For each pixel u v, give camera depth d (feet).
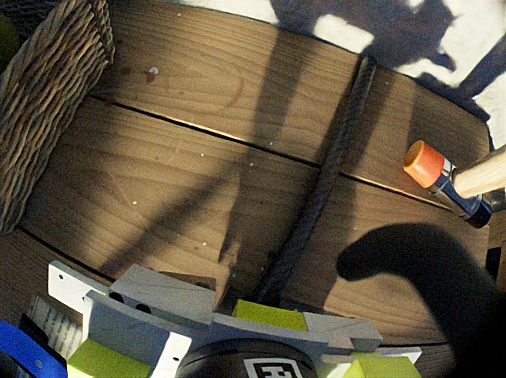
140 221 0.680
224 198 0.709
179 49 0.862
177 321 0.323
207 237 0.674
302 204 0.709
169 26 0.898
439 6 0.572
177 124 0.775
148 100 0.795
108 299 0.308
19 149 0.538
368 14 0.735
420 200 0.730
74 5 0.495
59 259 0.628
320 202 0.651
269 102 0.806
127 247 0.655
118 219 0.678
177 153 0.745
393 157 0.763
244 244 0.671
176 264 0.648
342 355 0.293
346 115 0.749
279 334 0.282
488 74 0.658
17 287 0.583
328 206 0.709
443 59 0.733
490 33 0.524
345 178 0.737
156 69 0.833
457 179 0.608
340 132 0.727
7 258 0.609
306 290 0.633
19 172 0.577
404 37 0.746
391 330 0.583
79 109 0.781
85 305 0.297
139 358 0.294
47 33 0.461
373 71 0.816
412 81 0.871
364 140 0.778
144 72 0.827
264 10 0.883
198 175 0.727
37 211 0.669
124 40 0.874
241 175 0.731
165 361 0.291
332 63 0.869
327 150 0.762
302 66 0.857
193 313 0.338
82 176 0.712
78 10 0.528
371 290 0.629
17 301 0.567
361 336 0.345
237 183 0.723
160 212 0.690
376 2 0.681
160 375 0.293
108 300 0.306
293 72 0.847
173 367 0.291
